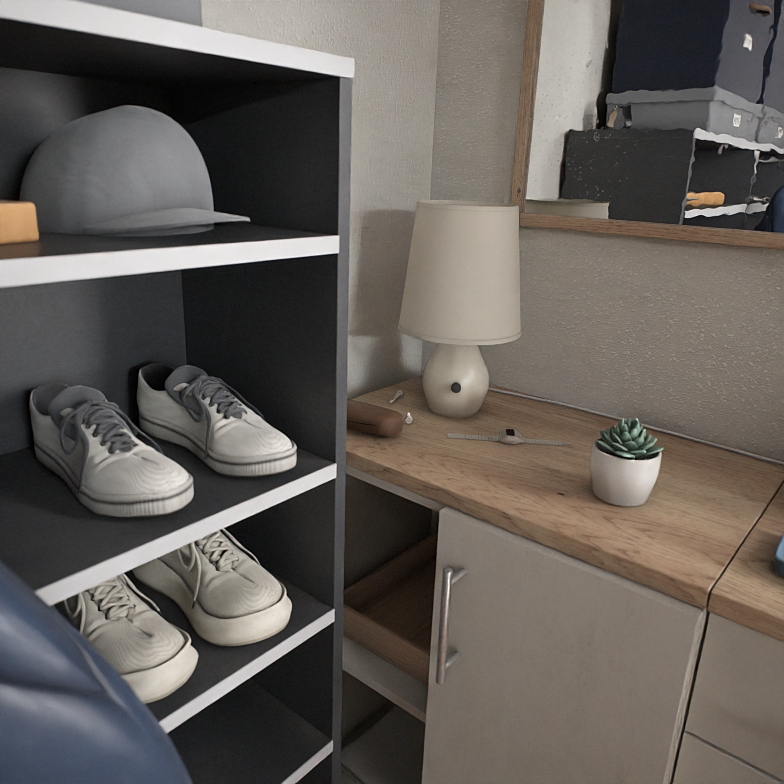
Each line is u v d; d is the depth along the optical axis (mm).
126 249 543
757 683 677
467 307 1012
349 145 694
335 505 811
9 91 704
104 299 834
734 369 1033
